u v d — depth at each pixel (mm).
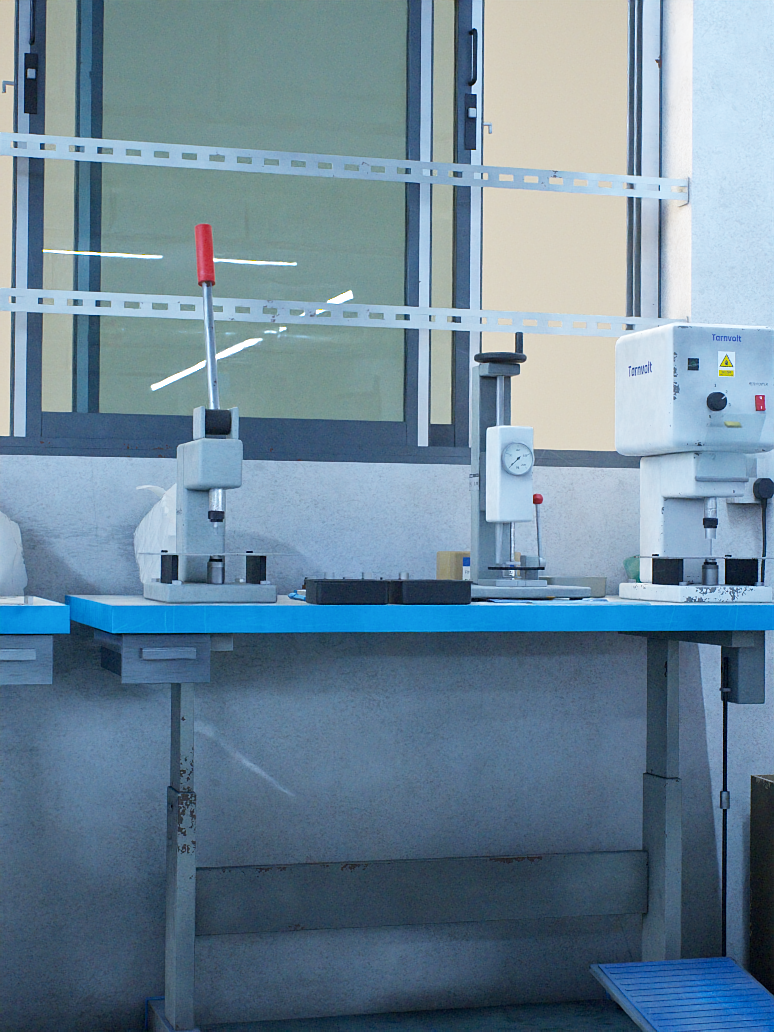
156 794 3312
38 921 3252
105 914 3284
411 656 3448
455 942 3464
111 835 3289
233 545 3357
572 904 3305
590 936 3539
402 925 3219
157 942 3309
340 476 3415
